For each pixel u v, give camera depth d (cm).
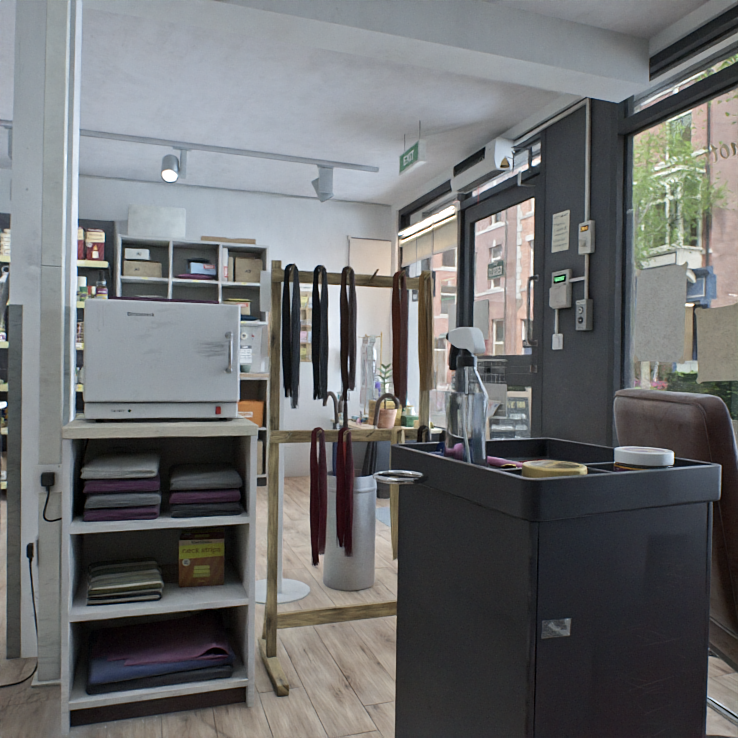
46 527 190.8
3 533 359.1
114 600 173.8
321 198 469.9
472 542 94.7
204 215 537.2
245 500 188.5
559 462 93.5
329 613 211.3
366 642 225.6
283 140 424.1
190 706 178.7
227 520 178.7
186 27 282.2
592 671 87.7
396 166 475.8
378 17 244.0
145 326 177.0
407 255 564.0
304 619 208.6
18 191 206.0
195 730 168.7
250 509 180.6
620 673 89.9
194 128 404.3
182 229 501.8
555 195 355.8
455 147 432.6
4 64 318.5
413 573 110.8
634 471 89.6
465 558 96.3
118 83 339.8
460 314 465.1
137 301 176.4
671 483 91.9
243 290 547.4
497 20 260.6
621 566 89.7
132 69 323.4
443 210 484.2
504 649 87.4
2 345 445.5
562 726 85.6
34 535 208.7
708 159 262.5
